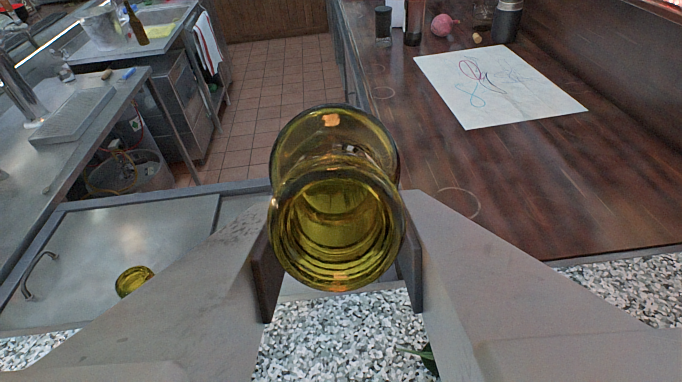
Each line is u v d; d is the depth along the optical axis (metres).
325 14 4.183
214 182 2.403
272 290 0.081
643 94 0.754
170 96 2.152
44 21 1.804
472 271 0.058
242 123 2.934
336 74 3.448
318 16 4.191
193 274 0.066
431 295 0.066
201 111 2.541
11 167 1.212
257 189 1.065
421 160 0.750
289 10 4.119
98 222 1.011
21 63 1.664
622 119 0.792
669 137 0.708
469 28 1.263
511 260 0.061
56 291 0.848
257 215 0.092
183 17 2.342
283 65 3.718
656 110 0.729
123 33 2.026
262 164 2.502
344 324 0.495
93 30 1.900
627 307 0.477
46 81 1.746
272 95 3.250
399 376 0.440
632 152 0.709
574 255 0.549
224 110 3.122
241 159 2.568
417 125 0.846
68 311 0.805
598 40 0.857
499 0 1.087
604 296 0.491
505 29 1.102
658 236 0.560
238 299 0.064
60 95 1.610
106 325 0.053
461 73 1.019
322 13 4.173
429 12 1.424
